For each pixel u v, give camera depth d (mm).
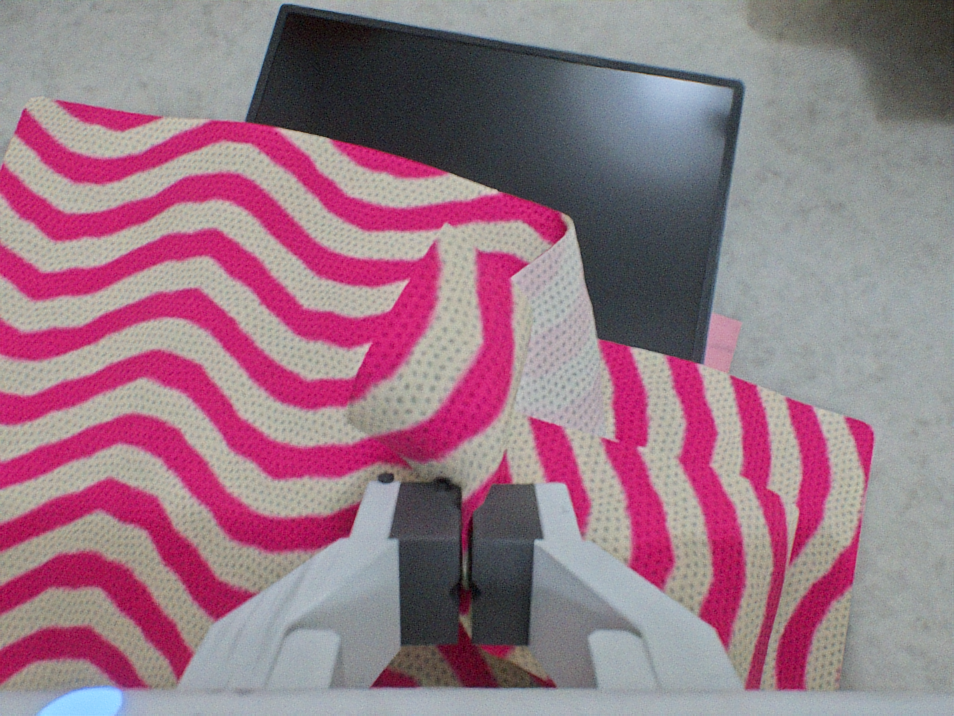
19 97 163
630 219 148
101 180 156
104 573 133
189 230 150
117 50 165
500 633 85
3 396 146
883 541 141
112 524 136
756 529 117
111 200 155
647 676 58
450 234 92
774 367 149
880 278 152
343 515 124
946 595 139
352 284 140
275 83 157
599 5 167
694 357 140
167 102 162
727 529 114
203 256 147
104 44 166
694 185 149
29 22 167
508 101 154
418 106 155
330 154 151
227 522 129
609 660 59
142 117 159
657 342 142
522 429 115
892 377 148
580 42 165
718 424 137
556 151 151
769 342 150
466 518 87
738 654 104
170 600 128
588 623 71
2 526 141
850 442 144
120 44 166
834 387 148
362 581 73
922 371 148
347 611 72
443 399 85
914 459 144
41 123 160
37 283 151
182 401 139
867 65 163
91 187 156
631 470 116
